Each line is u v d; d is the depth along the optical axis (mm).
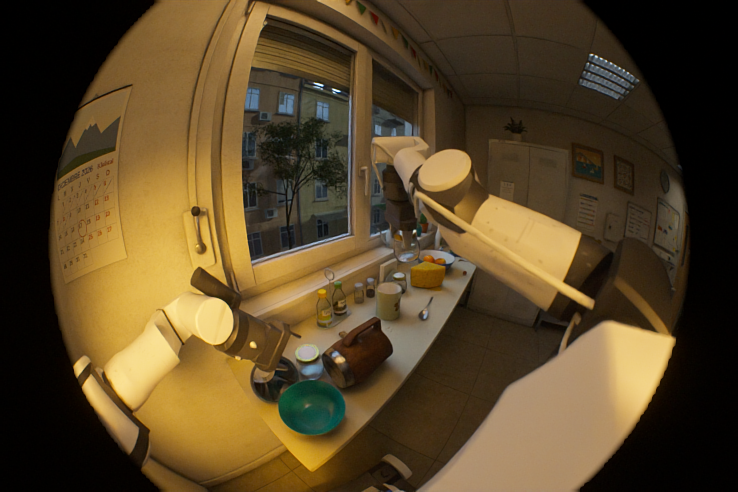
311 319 749
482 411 951
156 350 122
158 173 270
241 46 343
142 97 146
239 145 492
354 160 915
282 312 658
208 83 290
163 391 263
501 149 1598
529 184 1507
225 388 470
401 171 368
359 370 429
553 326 1617
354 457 728
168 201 311
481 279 2047
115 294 185
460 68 1221
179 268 359
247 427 528
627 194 851
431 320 751
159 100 197
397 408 1096
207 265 405
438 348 1662
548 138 1509
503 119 1809
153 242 290
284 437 288
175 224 337
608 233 1147
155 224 290
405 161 362
